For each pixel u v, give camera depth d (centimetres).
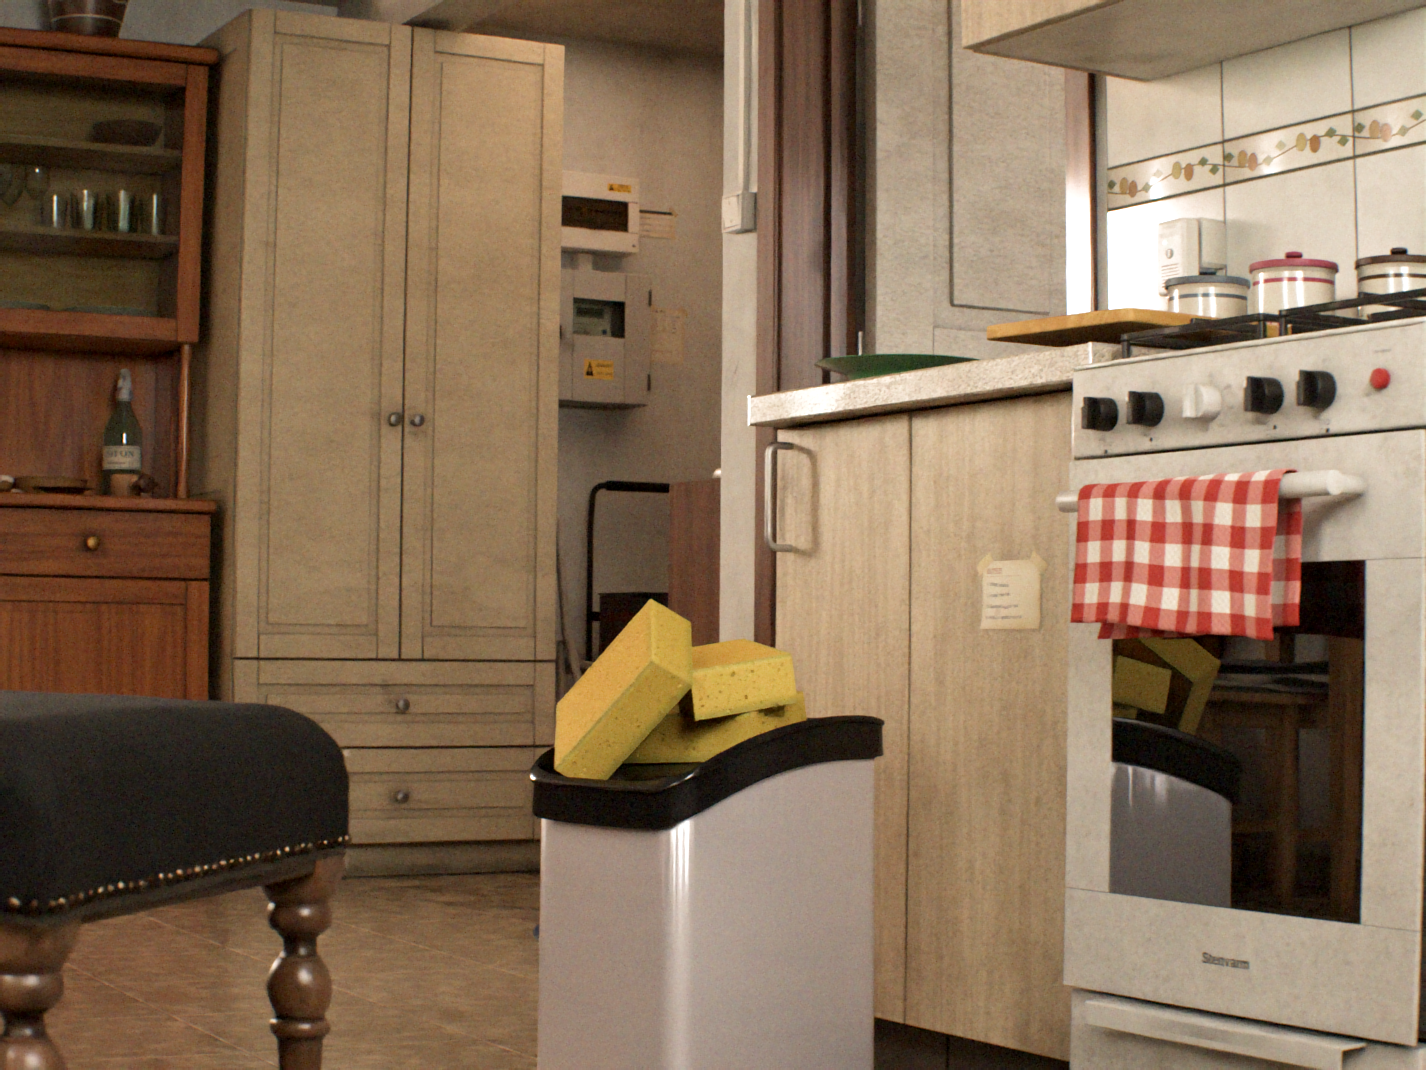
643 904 243.4
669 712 257.3
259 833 154.9
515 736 574.5
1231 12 296.3
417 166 566.3
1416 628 204.5
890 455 290.0
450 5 556.1
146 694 538.9
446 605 567.1
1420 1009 204.7
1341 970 210.7
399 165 564.1
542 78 583.7
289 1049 166.4
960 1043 284.7
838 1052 254.8
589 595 628.2
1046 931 261.1
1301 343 218.8
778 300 419.8
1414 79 290.8
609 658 254.6
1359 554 210.9
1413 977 202.9
